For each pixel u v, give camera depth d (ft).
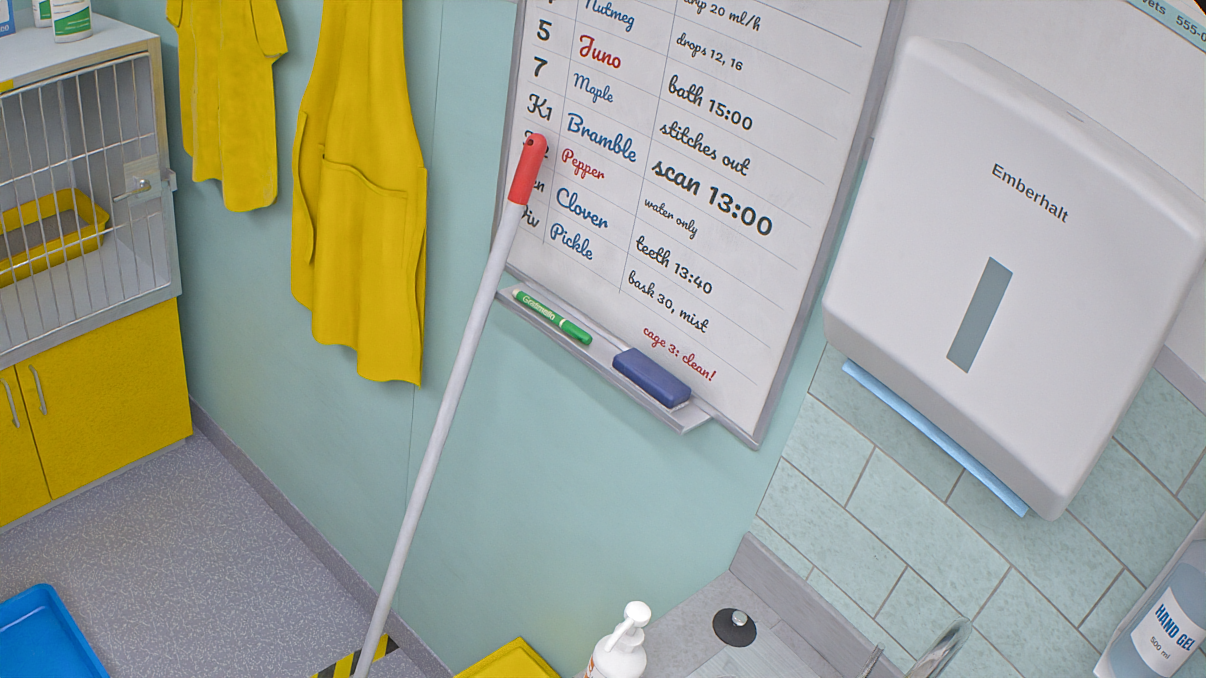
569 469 4.490
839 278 2.295
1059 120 1.460
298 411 6.676
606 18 2.780
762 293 2.979
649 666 3.528
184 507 7.981
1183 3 1.098
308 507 7.375
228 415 7.844
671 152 2.945
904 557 3.031
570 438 4.364
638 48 2.762
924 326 2.134
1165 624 1.920
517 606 5.522
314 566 7.633
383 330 4.949
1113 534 2.203
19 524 7.818
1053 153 1.510
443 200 4.182
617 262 3.485
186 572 7.549
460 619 6.192
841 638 3.447
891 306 2.195
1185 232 1.299
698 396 3.509
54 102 6.788
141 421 7.659
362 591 7.245
